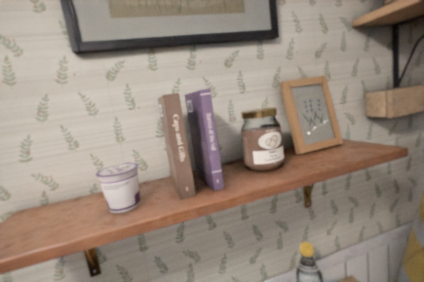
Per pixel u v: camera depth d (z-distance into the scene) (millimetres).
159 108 458
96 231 319
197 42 494
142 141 501
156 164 515
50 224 363
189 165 381
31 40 421
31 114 434
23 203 447
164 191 434
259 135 442
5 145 428
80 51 432
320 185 662
